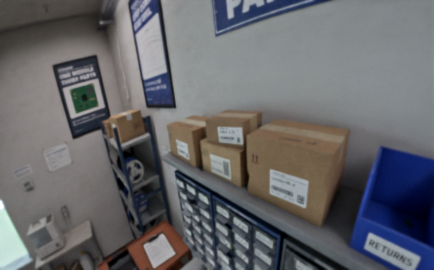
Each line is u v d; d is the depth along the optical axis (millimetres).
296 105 533
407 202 314
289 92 539
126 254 1475
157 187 2029
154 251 1460
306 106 507
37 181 1853
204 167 707
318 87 461
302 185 380
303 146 358
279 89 564
